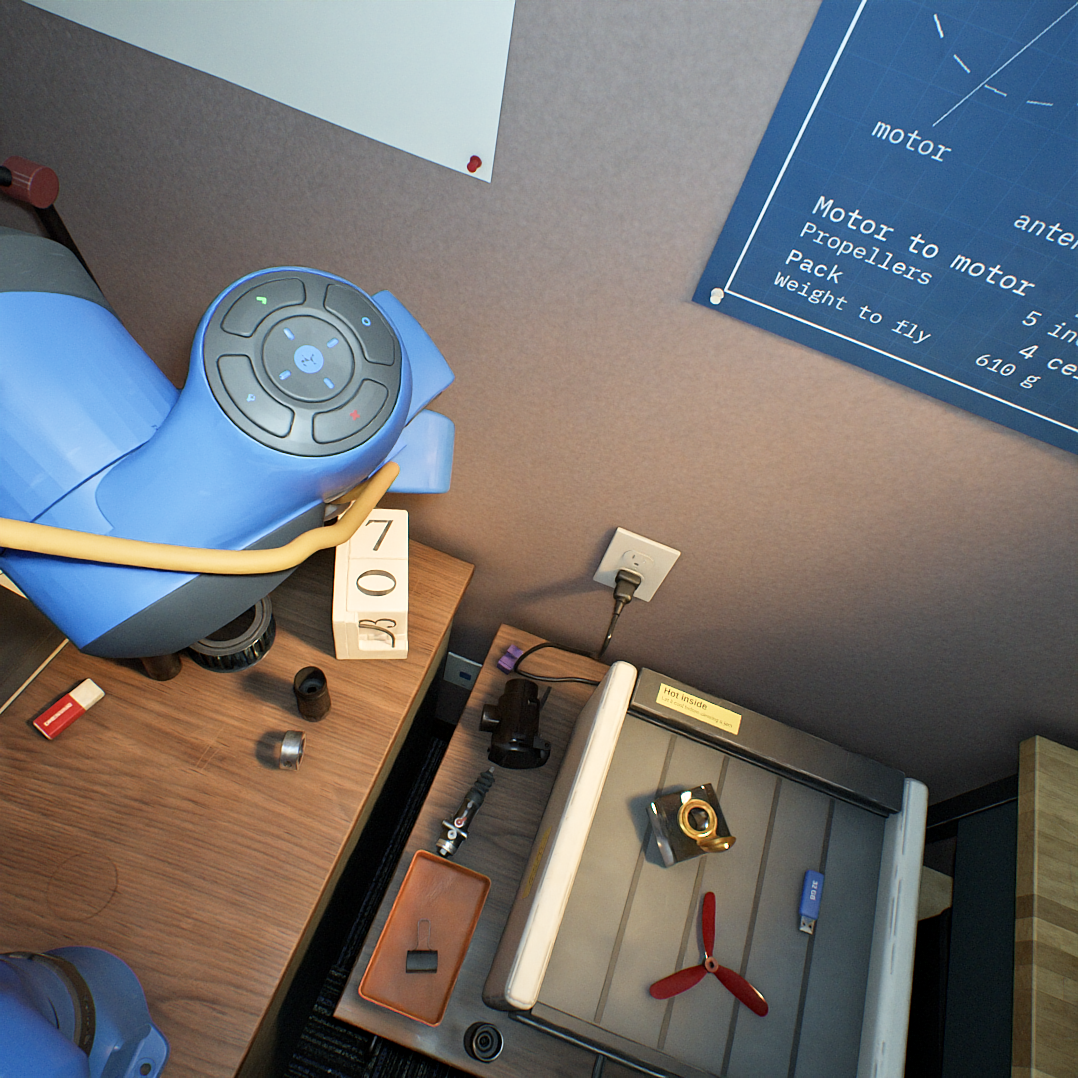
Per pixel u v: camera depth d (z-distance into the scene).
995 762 0.972
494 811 0.956
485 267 0.626
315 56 0.530
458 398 0.763
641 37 0.456
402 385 0.306
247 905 0.757
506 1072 0.829
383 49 0.511
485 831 0.943
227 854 0.775
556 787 0.925
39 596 0.304
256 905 0.758
